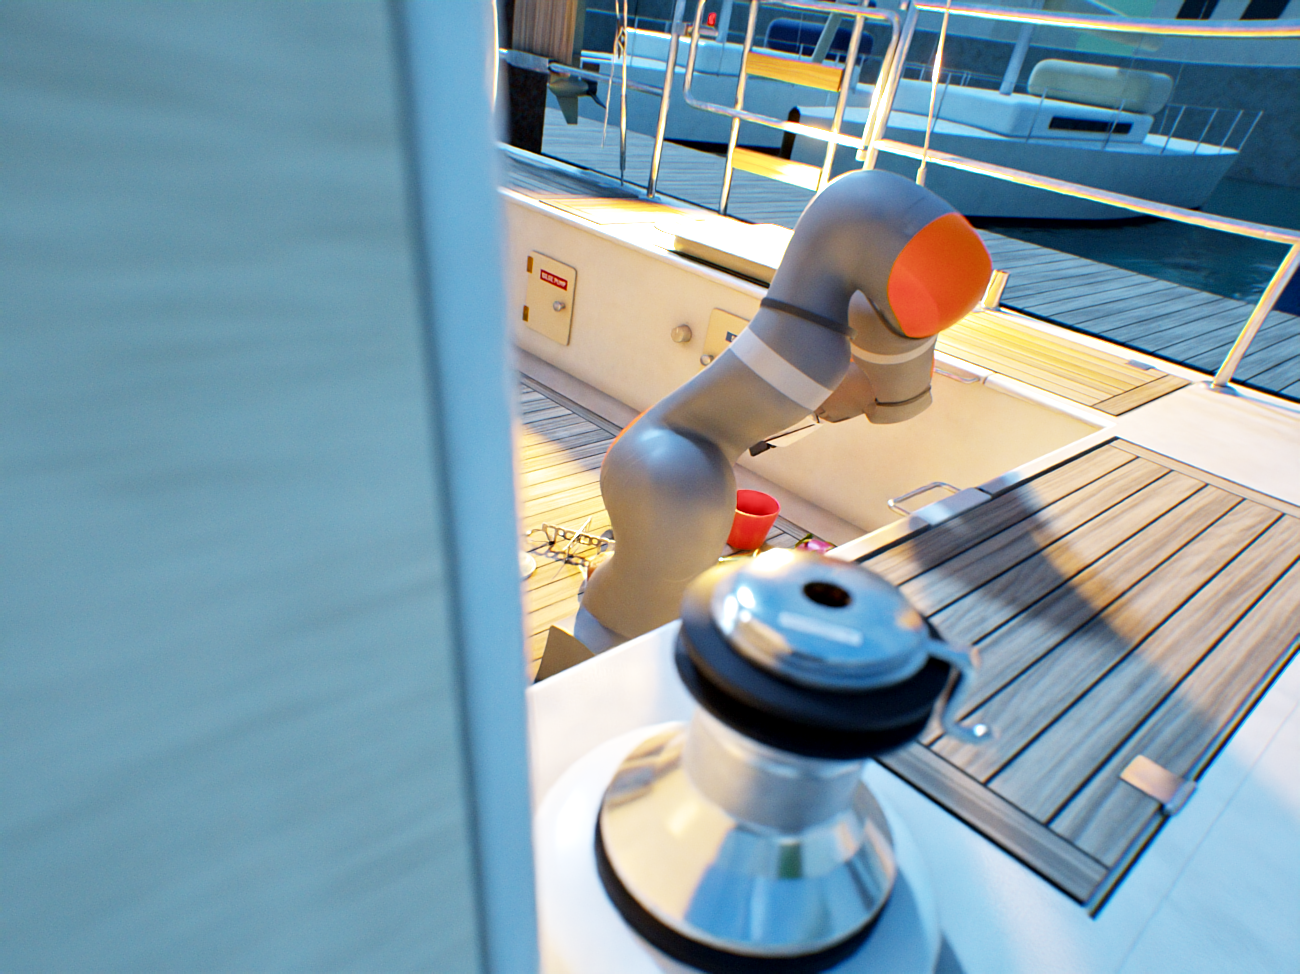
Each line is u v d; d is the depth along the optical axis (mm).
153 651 192
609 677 715
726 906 436
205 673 202
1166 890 609
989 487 1151
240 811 219
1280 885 632
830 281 1023
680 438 1109
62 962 202
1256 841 664
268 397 192
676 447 1092
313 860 240
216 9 164
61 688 182
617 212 2322
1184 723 775
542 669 1247
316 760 230
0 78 149
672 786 470
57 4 151
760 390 1040
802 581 420
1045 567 984
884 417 1365
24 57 150
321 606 217
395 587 230
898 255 968
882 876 472
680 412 1118
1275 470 1360
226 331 182
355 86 184
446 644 248
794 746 382
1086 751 722
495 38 203
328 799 237
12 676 175
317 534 210
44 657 178
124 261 166
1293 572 1064
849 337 1074
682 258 2004
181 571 191
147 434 178
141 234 166
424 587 236
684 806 458
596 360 2302
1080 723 753
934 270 961
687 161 8140
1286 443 1480
